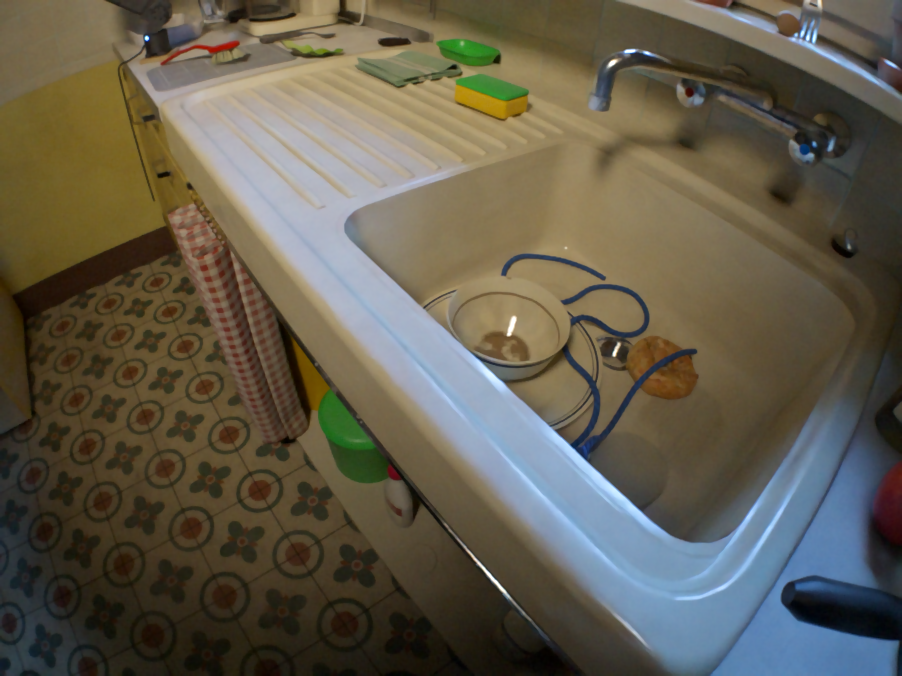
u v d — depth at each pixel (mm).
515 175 627
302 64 828
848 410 322
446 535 995
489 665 806
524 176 639
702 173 593
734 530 271
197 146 572
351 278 418
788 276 496
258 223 450
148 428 1245
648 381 552
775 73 507
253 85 778
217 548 1035
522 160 619
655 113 682
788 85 500
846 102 448
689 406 557
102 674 770
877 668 188
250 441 1252
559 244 754
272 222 449
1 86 1010
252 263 515
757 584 231
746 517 277
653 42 625
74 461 1138
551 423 507
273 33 1059
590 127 684
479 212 623
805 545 259
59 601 864
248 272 665
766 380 561
